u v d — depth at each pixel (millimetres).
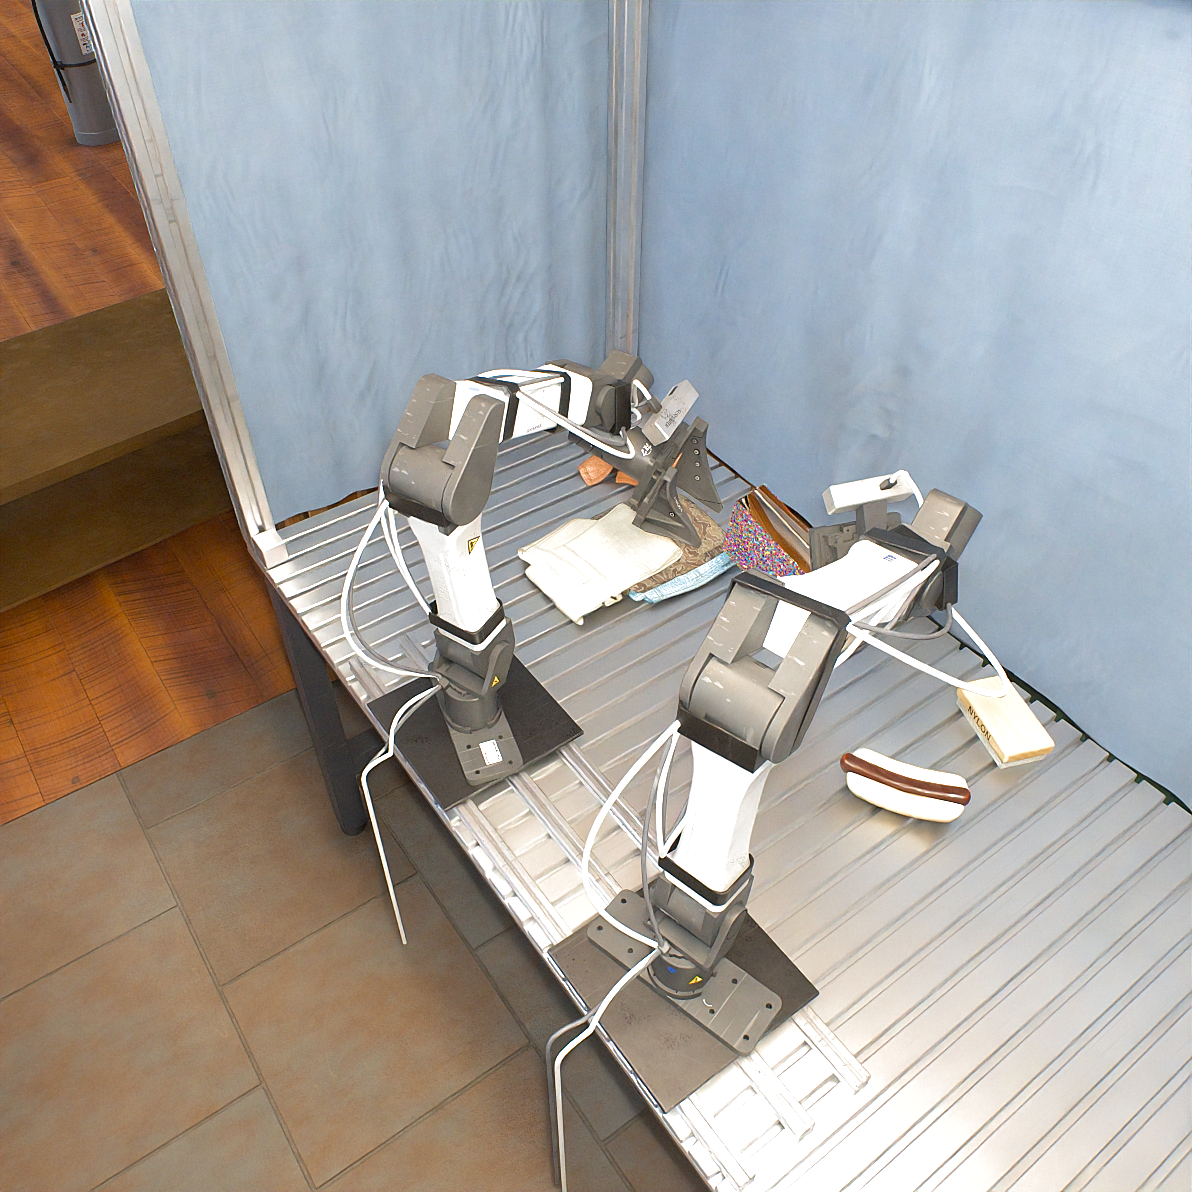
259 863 2024
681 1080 979
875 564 906
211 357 1342
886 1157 967
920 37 1108
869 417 1410
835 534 1116
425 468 998
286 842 2058
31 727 2266
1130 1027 1043
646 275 1689
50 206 4188
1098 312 1068
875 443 1424
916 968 1087
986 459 1266
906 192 1207
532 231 1571
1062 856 1184
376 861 2027
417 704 1214
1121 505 1146
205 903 1962
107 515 2532
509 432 1052
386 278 1468
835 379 1430
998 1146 963
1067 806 1232
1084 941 1109
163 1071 1739
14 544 2454
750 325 1524
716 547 1531
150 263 3832
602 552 1506
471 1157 1644
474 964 1876
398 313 1510
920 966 1089
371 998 1830
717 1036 1003
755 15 1281
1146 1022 1046
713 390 1669
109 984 1848
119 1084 1724
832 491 1077
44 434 2292
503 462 1719
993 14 1034
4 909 1953
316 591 1496
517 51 1392
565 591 1468
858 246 1299
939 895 1161
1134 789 1250
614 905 1099
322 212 1358
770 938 1083
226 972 1864
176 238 1231
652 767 1273
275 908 1955
